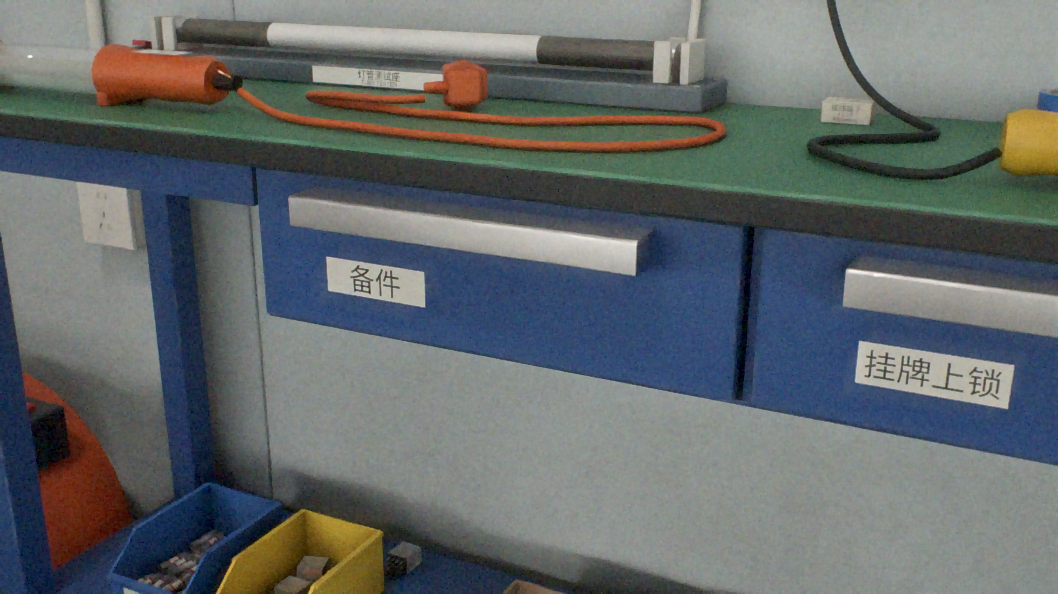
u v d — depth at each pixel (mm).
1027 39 893
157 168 929
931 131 827
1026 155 661
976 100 923
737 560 1153
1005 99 913
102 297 1479
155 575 1214
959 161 754
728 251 712
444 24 1129
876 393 695
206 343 1415
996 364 656
